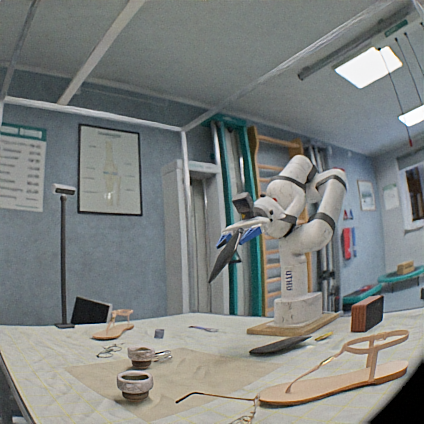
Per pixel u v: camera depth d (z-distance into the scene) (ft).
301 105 10.157
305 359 1.543
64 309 3.515
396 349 1.090
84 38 7.098
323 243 2.347
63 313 3.497
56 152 7.701
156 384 1.581
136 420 1.105
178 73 8.545
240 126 9.894
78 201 7.503
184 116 9.733
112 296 7.160
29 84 7.926
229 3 5.963
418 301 7.297
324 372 1.233
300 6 5.774
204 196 7.332
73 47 7.395
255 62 7.934
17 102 4.166
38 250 6.814
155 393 1.430
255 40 7.064
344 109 10.303
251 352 1.927
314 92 9.261
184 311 5.926
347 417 0.679
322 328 2.152
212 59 7.899
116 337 2.885
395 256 13.200
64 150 7.803
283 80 8.702
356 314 1.766
